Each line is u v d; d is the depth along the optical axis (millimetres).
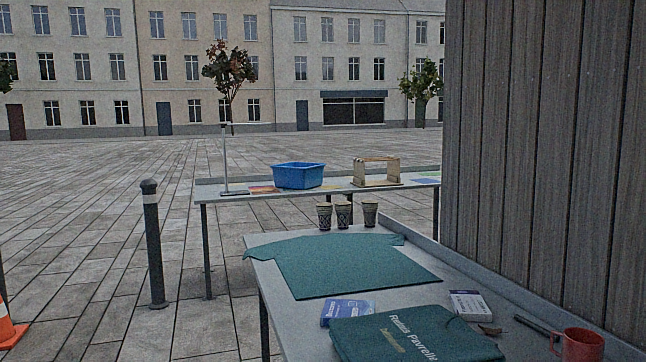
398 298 1368
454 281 1496
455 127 1588
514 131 1290
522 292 1277
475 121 1470
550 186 1168
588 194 1054
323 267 1648
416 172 4248
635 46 918
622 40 945
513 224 1319
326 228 2176
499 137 1356
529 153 1236
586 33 1031
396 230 2105
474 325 1185
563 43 1097
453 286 1453
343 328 1057
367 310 1234
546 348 1063
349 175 4112
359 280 1511
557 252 1159
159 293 3102
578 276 1098
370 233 2098
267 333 2174
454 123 1593
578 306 1104
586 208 1062
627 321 976
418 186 3508
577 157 1078
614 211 995
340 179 3900
